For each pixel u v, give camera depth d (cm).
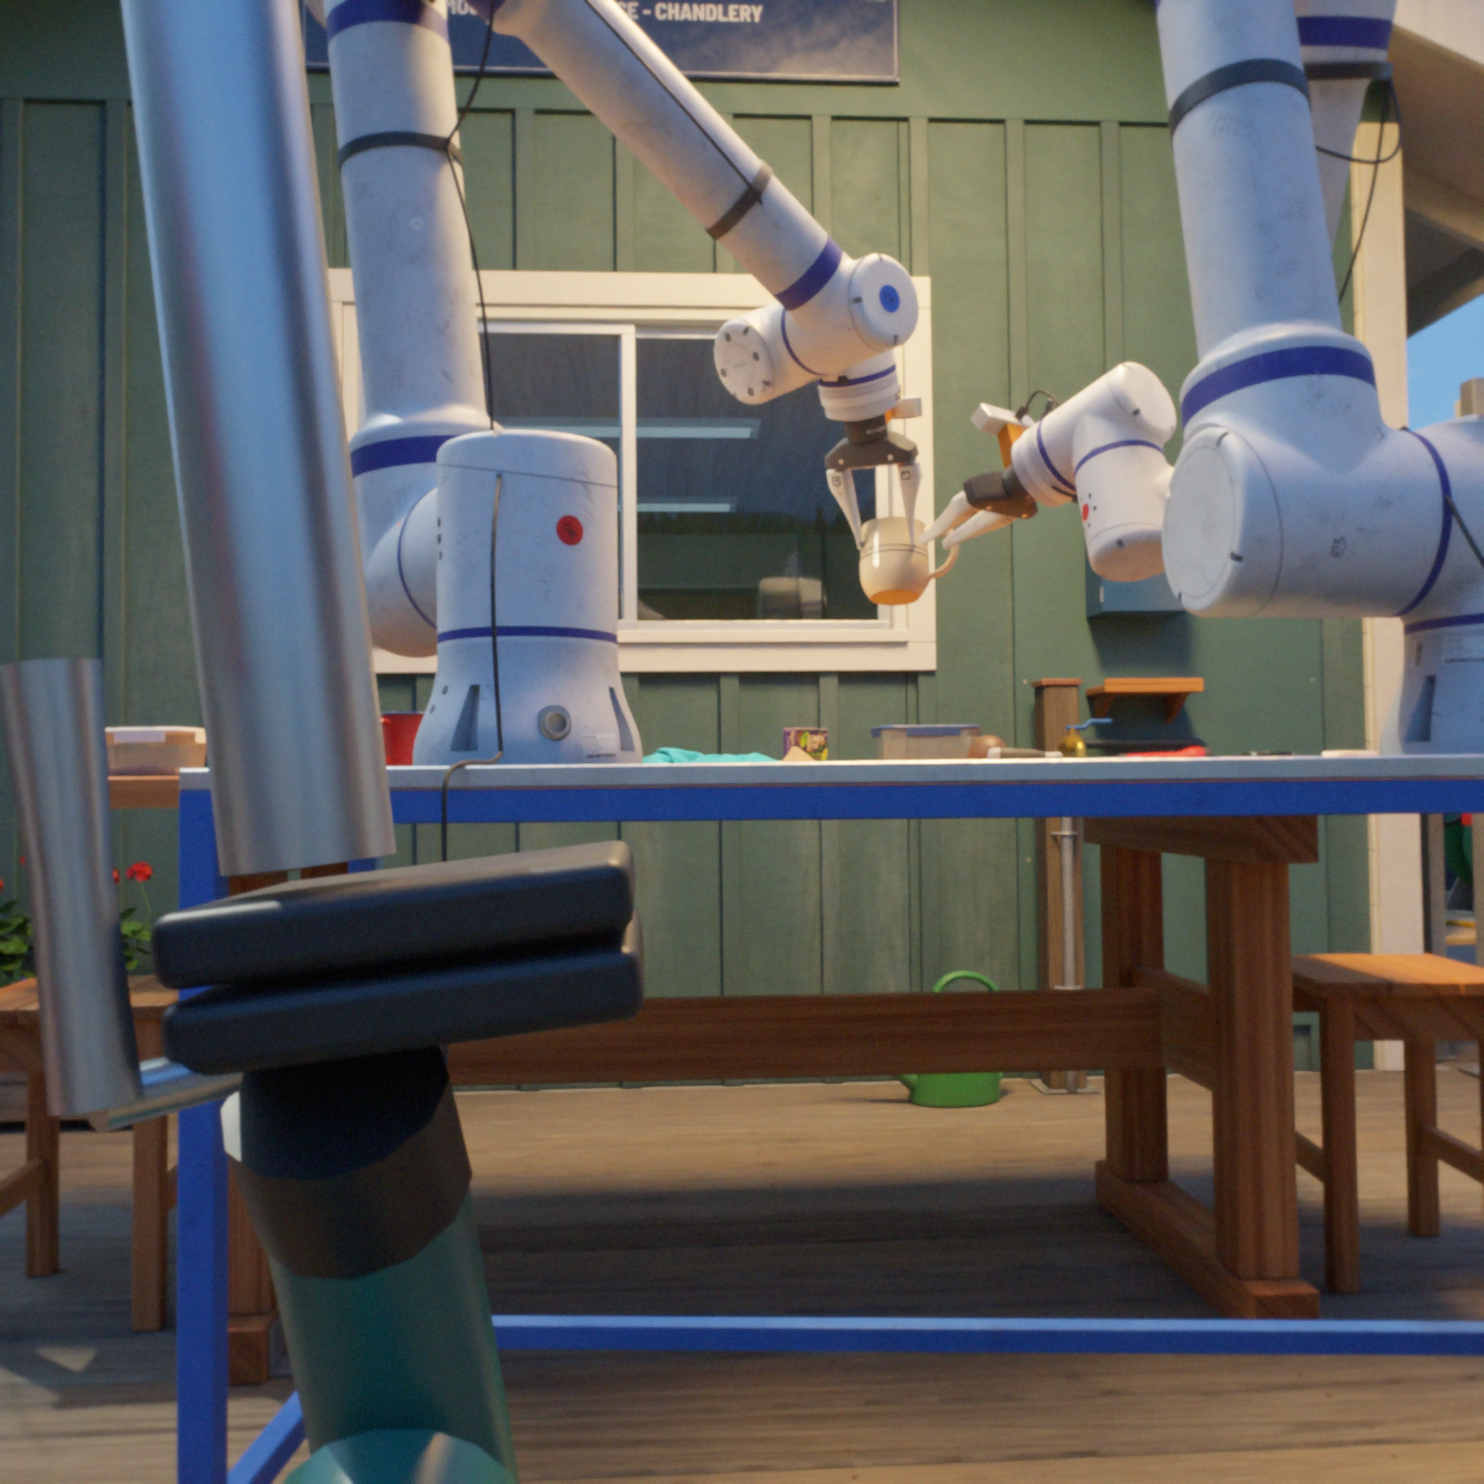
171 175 25.3
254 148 25.5
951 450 345.9
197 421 25.2
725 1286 201.0
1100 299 349.7
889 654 339.7
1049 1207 237.7
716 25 341.7
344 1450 26.0
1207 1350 132.9
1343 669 350.4
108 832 23.1
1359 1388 165.0
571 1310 192.4
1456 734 110.0
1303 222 114.8
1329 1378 167.8
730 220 138.5
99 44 333.9
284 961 24.0
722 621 343.8
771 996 206.7
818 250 142.1
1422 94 357.1
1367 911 348.6
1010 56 348.5
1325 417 108.3
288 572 25.2
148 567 332.1
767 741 340.3
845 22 343.9
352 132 130.1
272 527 25.1
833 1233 224.2
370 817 25.9
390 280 129.5
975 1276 204.0
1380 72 131.2
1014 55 348.6
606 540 117.4
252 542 25.0
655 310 340.3
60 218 333.7
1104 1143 278.6
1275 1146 182.7
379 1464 25.5
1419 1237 219.3
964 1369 171.5
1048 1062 206.9
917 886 341.4
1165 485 147.2
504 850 335.2
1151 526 144.7
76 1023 22.3
